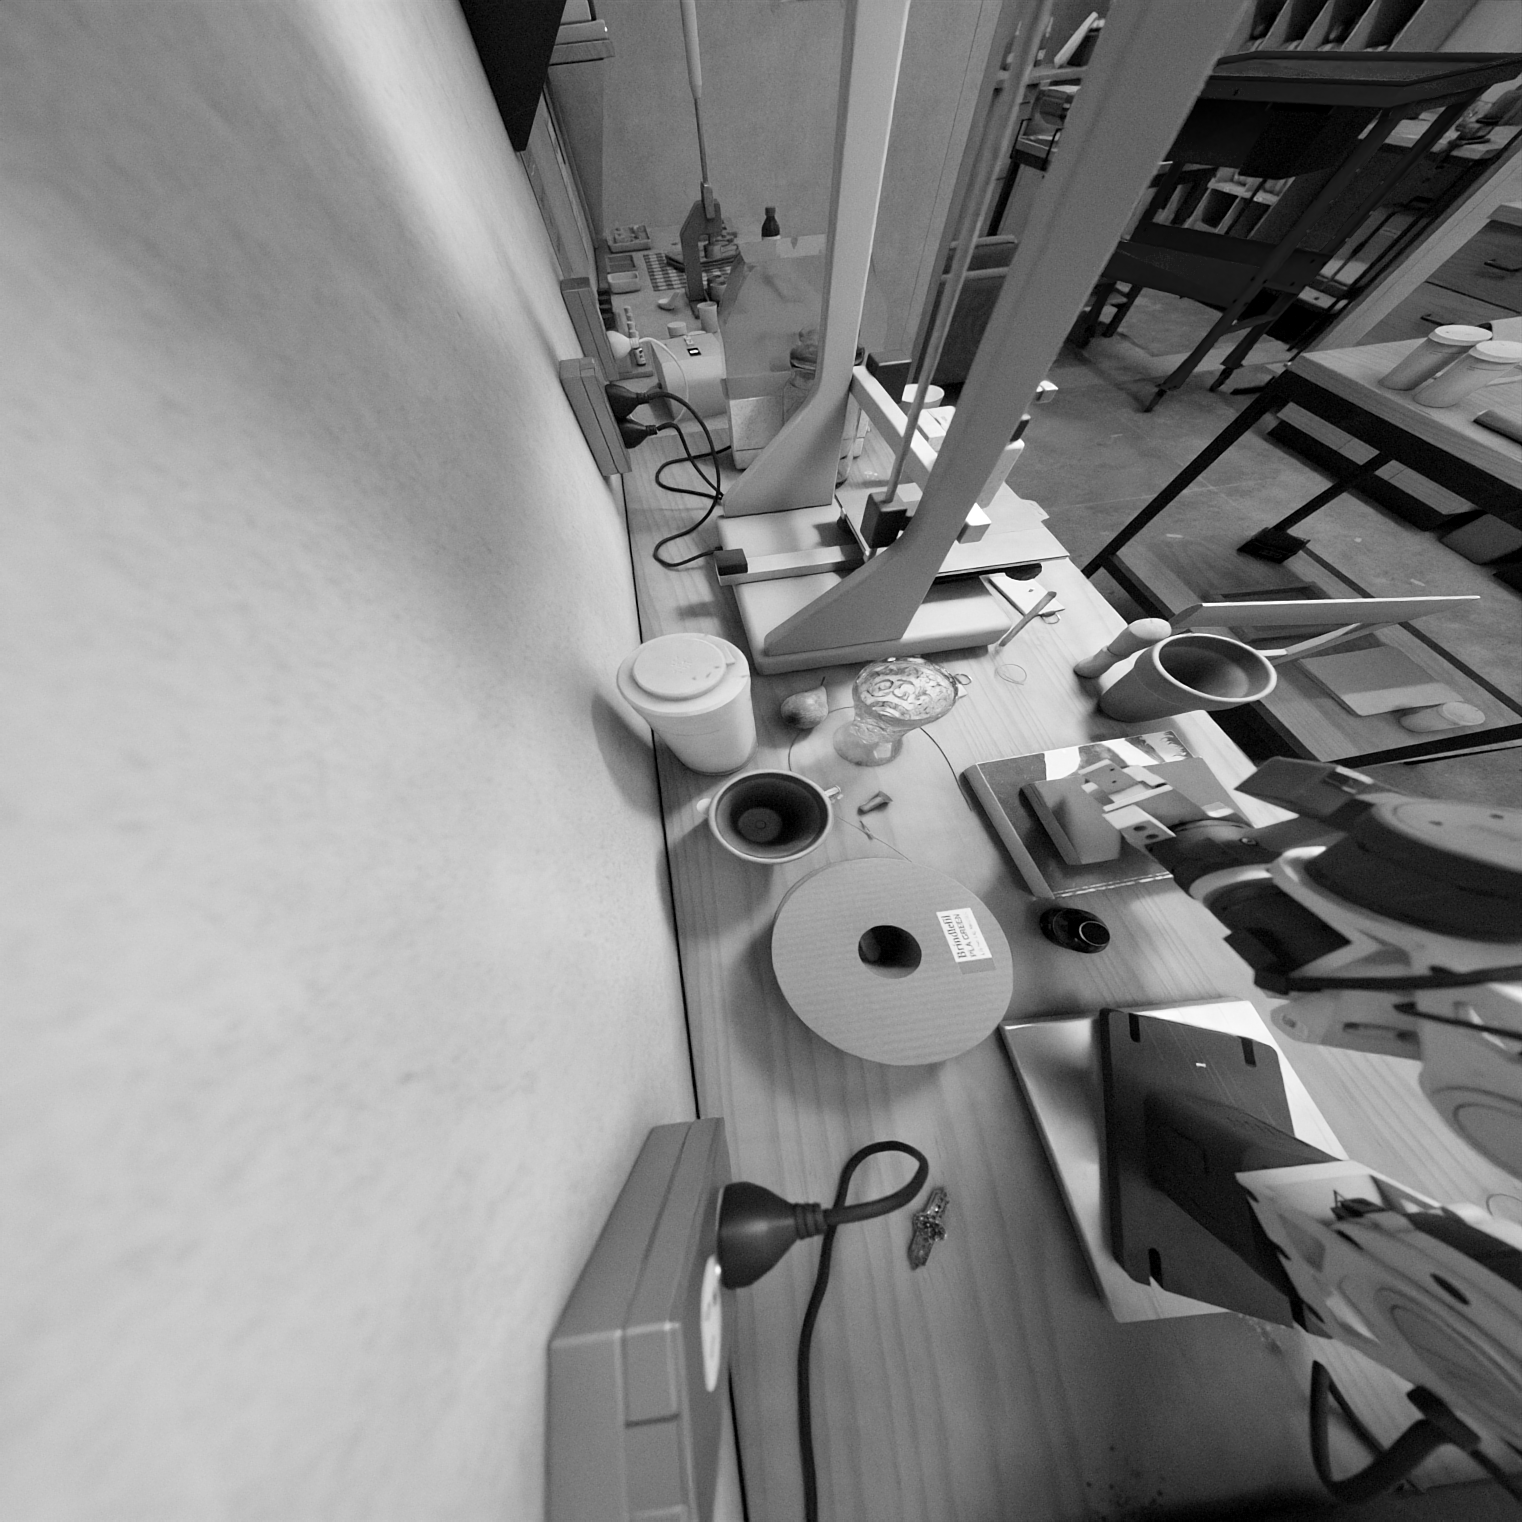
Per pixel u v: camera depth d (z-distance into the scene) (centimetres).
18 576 6.5
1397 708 110.5
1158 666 37.2
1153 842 27.0
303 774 10.0
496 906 15.5
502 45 44.2
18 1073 5.5
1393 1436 23.5
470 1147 12.0
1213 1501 22.8
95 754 6.9
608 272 119.5
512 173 46.9
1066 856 36.0
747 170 140.9
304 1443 7.3
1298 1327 25.4
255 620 9.7
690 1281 14.5
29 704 6.3
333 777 10.6
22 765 6.1
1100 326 286.7
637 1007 26.1
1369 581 166.0
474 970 13.7
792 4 114.9
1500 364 71.6
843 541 54.2
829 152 139.7
